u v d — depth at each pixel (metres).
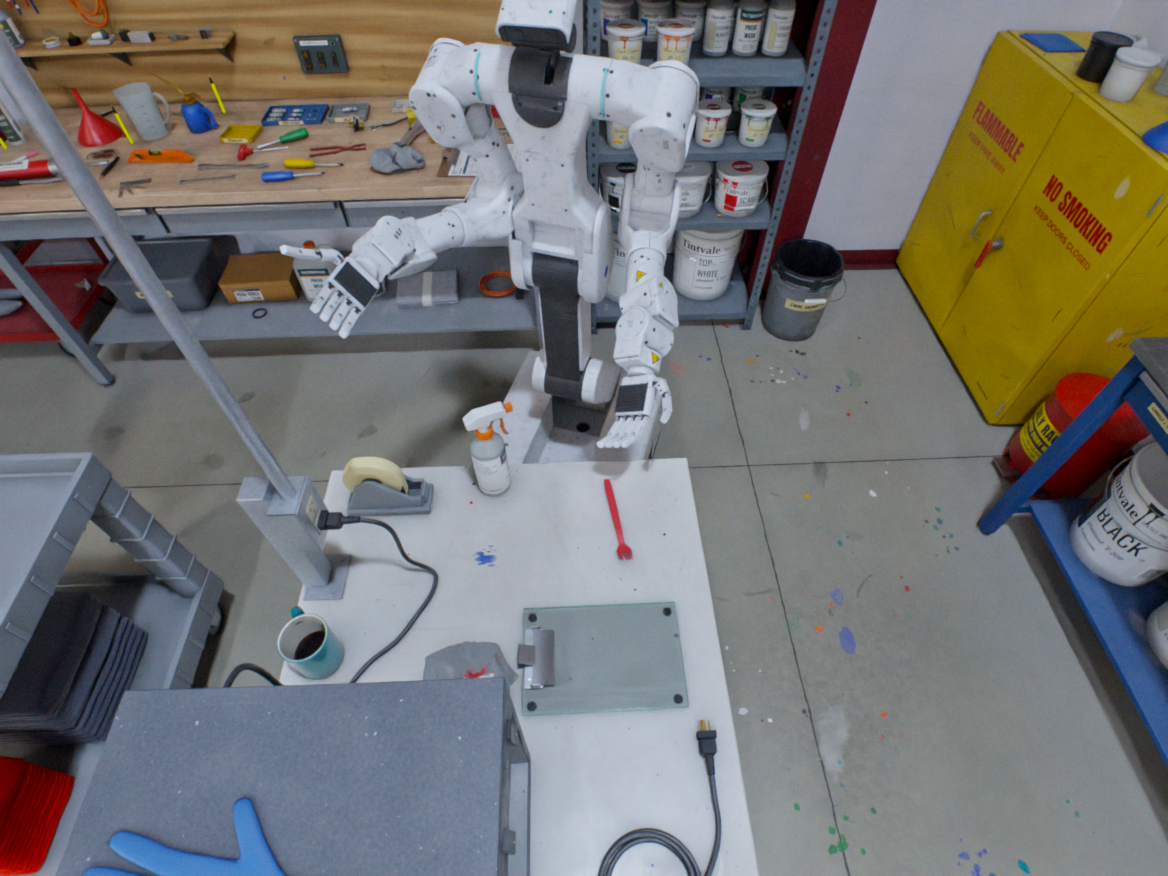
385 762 0.604
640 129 1.121
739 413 2.593
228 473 2.385
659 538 1.212
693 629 1.099
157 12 2.147
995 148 2.414
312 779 0.593
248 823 0.564
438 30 2.250
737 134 2.324
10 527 1.330
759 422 2.564
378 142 2.187
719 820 0.908
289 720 0.626
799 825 1.674
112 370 2.724
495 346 2.832
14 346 2.818
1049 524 2.039
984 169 2.485
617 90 1.088
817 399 2.646
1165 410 1.512
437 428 2.531
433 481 1.290
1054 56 2.201
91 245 2.802
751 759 1.777
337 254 1.125
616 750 0.975
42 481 1.406
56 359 2.766
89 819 0.568
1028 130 2.233
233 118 2.305
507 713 0.669
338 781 0.592
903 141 2.729
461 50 1.159
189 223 2.090
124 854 0.546
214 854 0.553
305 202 2.034
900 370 2.758
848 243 3.139
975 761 1.772
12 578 1.255
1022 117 2.259
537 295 2.394
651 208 1.386
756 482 2.378
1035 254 2.230
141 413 2.570
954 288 2.718
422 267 1.310
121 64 2.268
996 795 1.717
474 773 0.599
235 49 2.257
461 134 1.252
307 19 2.197
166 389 2.655
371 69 2.340
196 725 0.622
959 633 2.011
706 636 1.091
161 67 2.286
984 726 1.832
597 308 2.849
